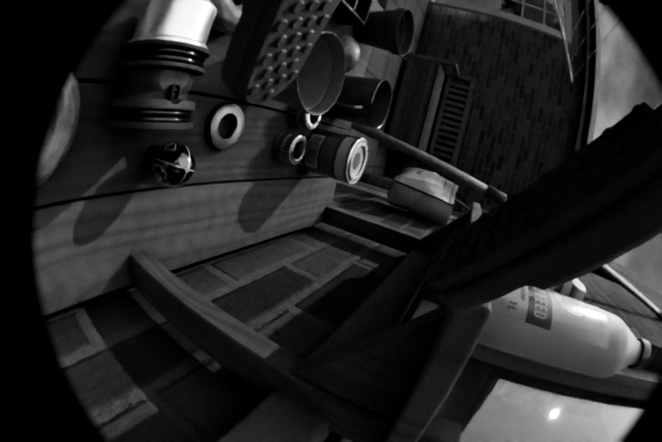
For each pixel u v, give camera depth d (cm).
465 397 100.9
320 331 34.8
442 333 12.8
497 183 347.0
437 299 68.2
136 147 23.3
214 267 41.3
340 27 48.1
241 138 38.3
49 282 15.5
